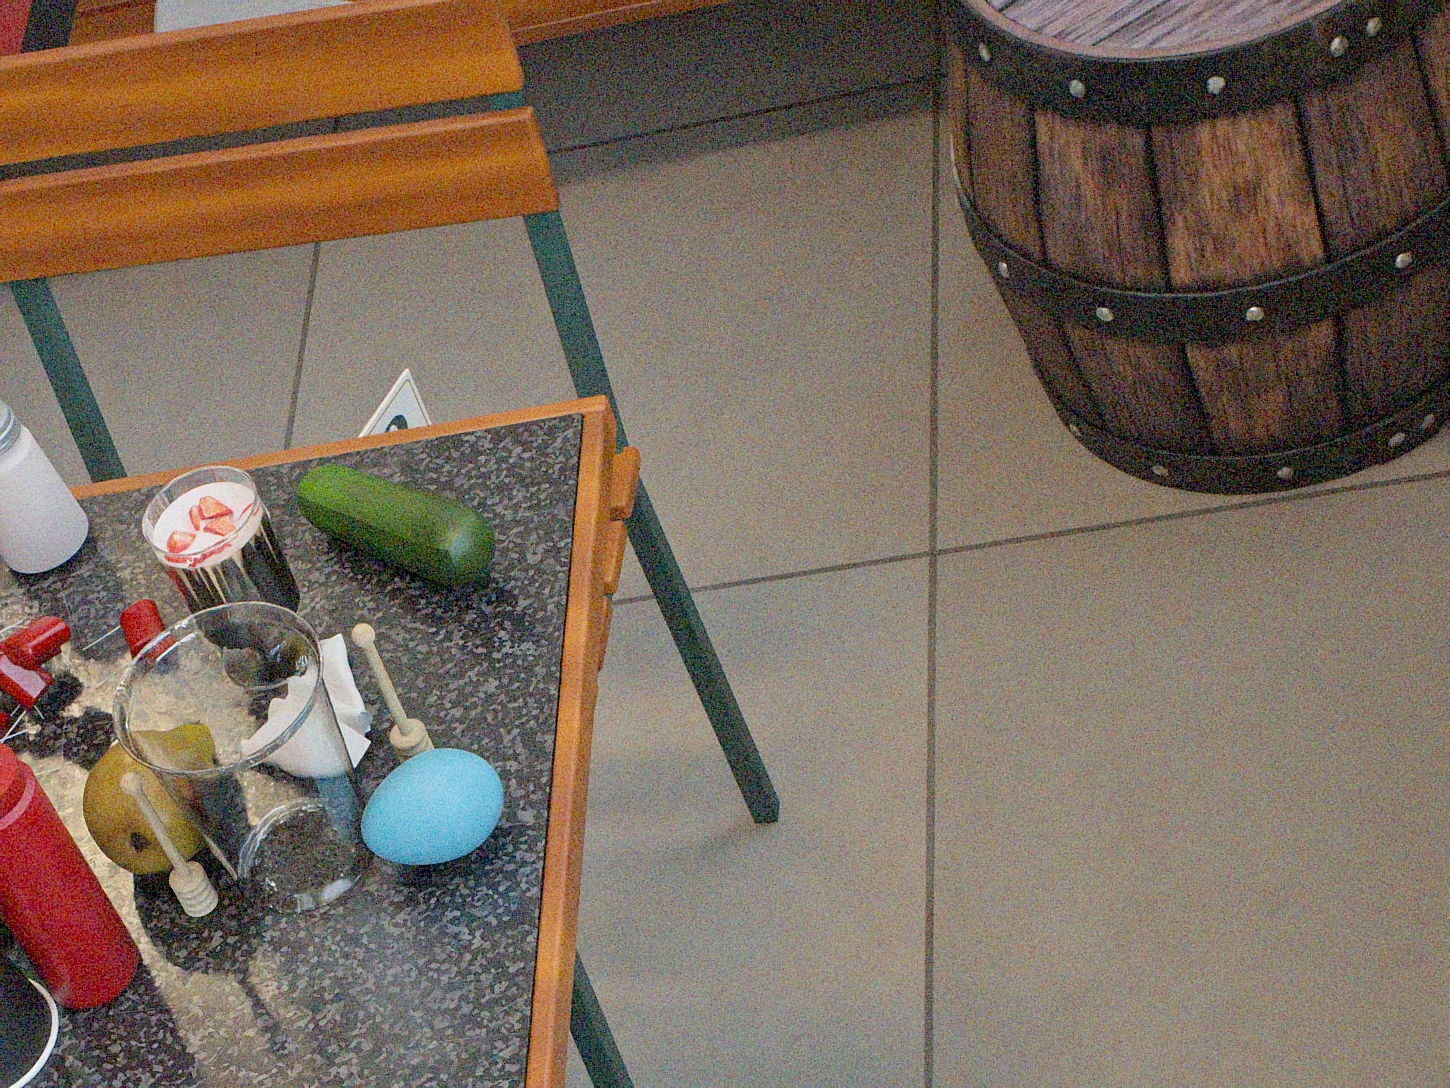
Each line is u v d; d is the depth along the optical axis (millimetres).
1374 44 2618
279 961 1979
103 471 2674
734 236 3343
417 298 3436
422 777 1942
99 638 2176
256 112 2402
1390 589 2855
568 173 3471
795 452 3155
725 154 3414
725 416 3209
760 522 3120
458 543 2050
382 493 2105
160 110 2418
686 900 2902
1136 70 2633
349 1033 1933
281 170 2431
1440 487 2898
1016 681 2924
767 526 3114
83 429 2649
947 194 3283
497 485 2141
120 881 2053
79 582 2211
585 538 2093
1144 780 2824
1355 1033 2628
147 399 3478
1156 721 2854
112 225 2496
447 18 2318
